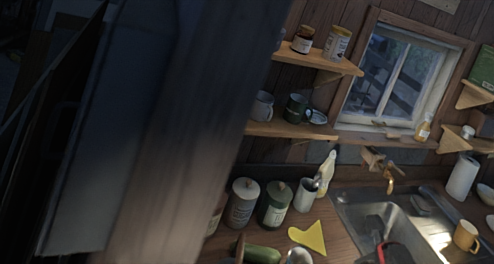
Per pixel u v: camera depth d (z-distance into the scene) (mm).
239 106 446
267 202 1093
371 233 812
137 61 499
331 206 1319
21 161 1019
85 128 491
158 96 520
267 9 426
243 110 451
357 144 1407
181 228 457
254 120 1074
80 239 533
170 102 405
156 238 443
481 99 1668
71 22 2292
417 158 1754
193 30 407
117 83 494
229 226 1047
